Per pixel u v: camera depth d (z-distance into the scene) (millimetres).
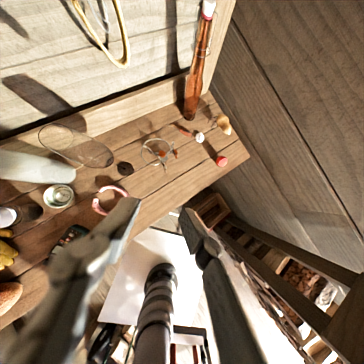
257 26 277
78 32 200
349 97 226
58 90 250
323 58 225
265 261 620
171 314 350
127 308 484
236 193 889
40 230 319
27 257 308
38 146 294
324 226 426
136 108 364
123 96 314
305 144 334
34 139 274
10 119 247
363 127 232
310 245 541
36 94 236
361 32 183
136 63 289
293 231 586
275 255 614
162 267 496
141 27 238
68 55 218
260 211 743
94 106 296
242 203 900
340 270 398
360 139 243
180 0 236
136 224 373
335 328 297
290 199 487
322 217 413
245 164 604
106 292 1040
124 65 210
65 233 308
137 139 400
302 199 439
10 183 314
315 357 499
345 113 241
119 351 788
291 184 442
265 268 549
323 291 512
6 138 272
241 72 365
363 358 247
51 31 184
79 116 287
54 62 214
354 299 319
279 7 235
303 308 371
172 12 245
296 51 249
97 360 986
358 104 222
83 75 252
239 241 861
